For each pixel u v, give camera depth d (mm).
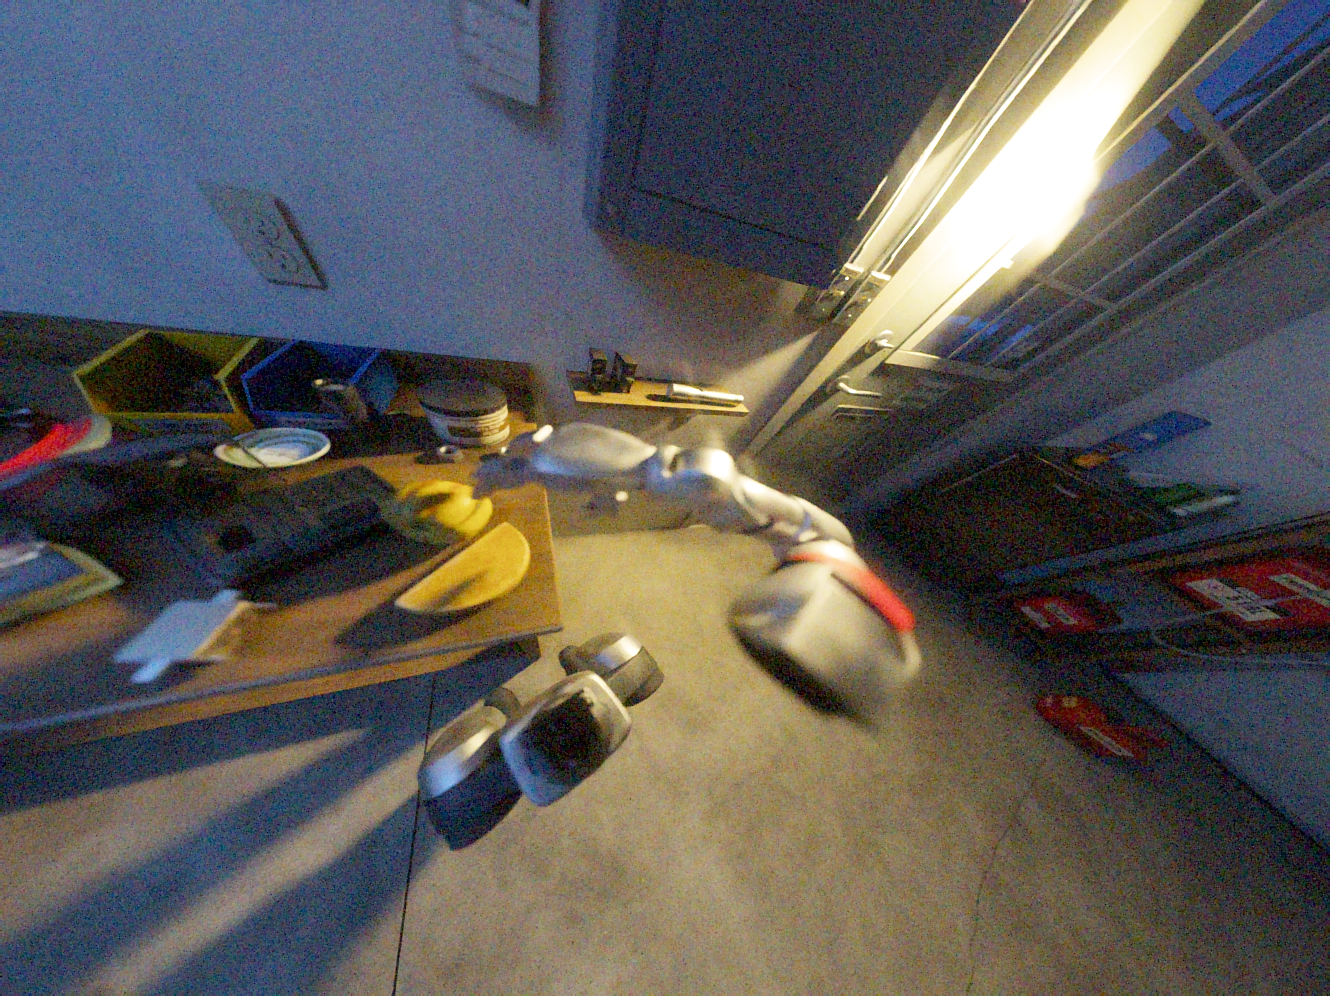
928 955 725
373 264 426
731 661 1130
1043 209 552
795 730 1010
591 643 537
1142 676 1376
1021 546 1307
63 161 308
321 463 396
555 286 497
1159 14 377
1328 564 916
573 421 768
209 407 400
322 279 427
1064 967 757
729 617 183
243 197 348
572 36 306
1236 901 928
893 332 735
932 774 1001
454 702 876
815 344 715
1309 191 637
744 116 305
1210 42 408
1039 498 1250
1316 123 521
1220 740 1236
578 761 277
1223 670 1218
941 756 1047
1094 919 831
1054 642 1398
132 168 319
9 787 628
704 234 385
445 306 489
